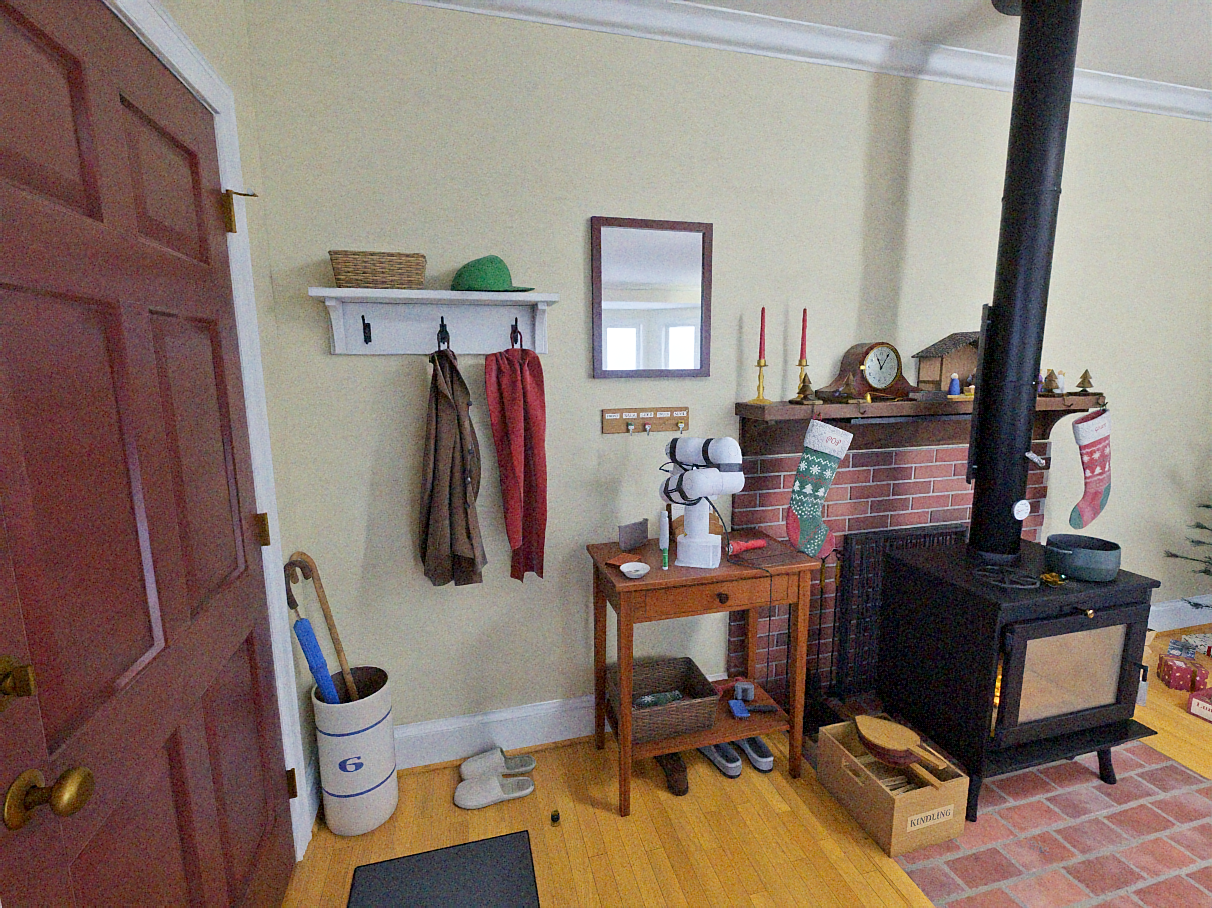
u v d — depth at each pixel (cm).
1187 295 267.9
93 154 87.3
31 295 74.7
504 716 208.7
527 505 197.2
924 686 194.0
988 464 192.5
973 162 226.0
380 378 180.9
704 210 200.2
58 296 79.1
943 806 168.7
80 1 85.5
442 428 174.5
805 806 185.1
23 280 71.3
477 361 187.9
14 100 71.8
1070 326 252.1
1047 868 162.2
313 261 170.9
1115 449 271.1
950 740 184.8
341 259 159.3
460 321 182.8
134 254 96.6
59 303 79.9
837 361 223.7
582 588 210.2
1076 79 227.4
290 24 160.4
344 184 169.9
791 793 190.7
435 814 183.0
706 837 173.3
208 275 125.6
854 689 241.3
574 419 199.5
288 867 158.2
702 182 198.4
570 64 181.3
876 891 155.2
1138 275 257.9
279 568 158.6
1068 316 250.9
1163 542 290.2
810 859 165.4
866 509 234.8
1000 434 188.5
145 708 93.1
